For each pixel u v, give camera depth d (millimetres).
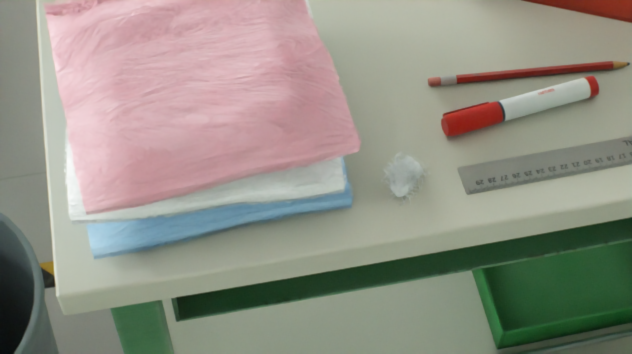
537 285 1513
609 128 892
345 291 1011
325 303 1497
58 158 866
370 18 958
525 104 884
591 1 953
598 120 896
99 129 775
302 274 838
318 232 830
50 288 1708
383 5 968
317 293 1009
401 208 843
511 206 846
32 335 1197
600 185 858
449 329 1476
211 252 818
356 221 836
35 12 2052
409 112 898
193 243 822
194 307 998
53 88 908
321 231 830
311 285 1014
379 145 878
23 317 1475
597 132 889
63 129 883
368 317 1485
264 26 830
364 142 880
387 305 1496
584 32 953
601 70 926
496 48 940
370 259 841
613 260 1537
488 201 848
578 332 1471
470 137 884
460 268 1026
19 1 2069
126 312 890
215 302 1002
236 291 1009
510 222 841
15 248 1309
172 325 1474
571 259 1538
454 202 847
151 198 755
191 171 760
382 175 861
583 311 1489
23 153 1860
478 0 973
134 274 806
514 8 968
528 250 1039
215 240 824
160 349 952
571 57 936
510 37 948
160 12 839
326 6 966
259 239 825
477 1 973
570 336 1471
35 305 1217
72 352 1644
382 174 862
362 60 930
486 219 838
